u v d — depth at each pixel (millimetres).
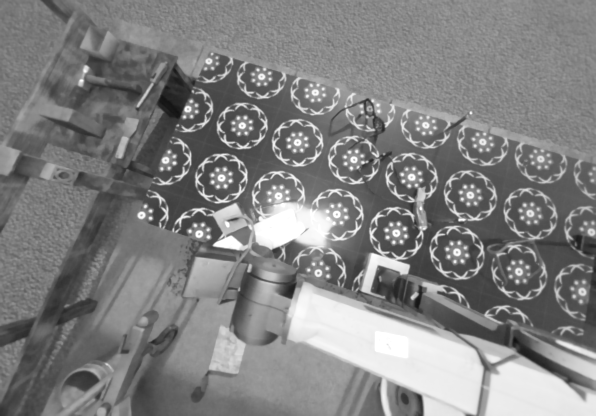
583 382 106
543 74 1488
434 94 1464
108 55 685
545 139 1425
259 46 1507
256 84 595
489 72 1488
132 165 683
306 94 592
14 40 1505
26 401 1204
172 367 1223
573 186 561
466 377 109
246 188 556
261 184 558
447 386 111
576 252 538
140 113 678
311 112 585
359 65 1491
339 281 526
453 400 109
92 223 1057
